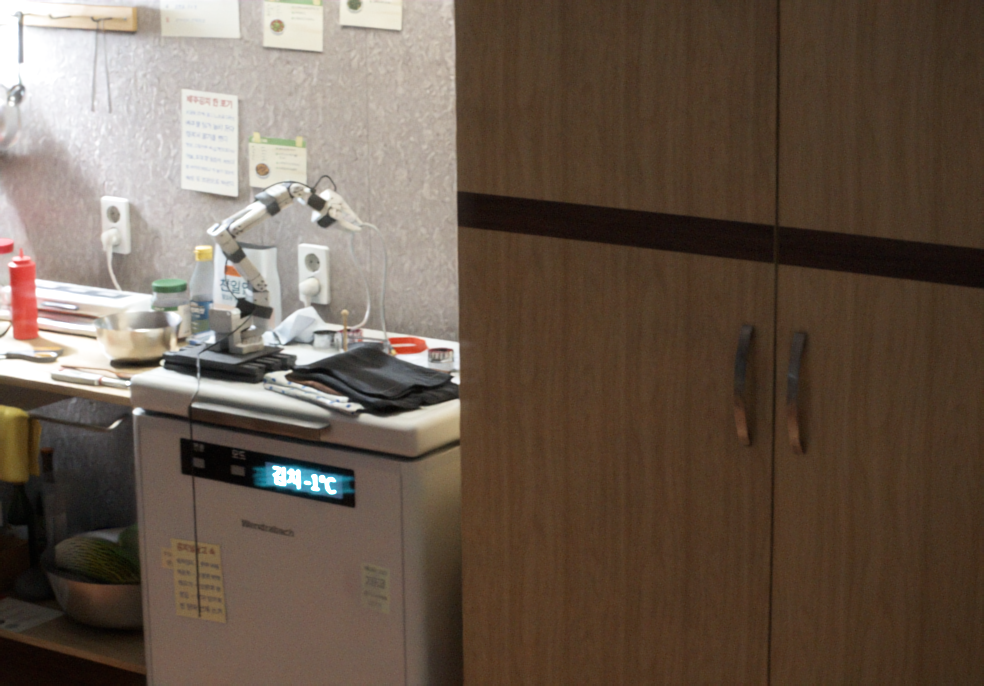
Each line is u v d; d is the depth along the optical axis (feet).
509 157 13.794
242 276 15.817
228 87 17.313
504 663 14.516
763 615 13.480
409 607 14.755
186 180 17.673
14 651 19.129
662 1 13.068
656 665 13.931
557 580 14.189
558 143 13.601
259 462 15.146
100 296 17.756
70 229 18.411
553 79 13.536
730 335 13.248
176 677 15.923
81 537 17.223
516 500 14.235
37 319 17.646
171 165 17.742
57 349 17.182
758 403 13.237
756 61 12.835
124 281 18.213
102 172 18.122
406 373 15.247
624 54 13.260
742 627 13.569
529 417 14.070
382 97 16.605
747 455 13.338
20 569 18.135
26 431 16.527
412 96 16.469
